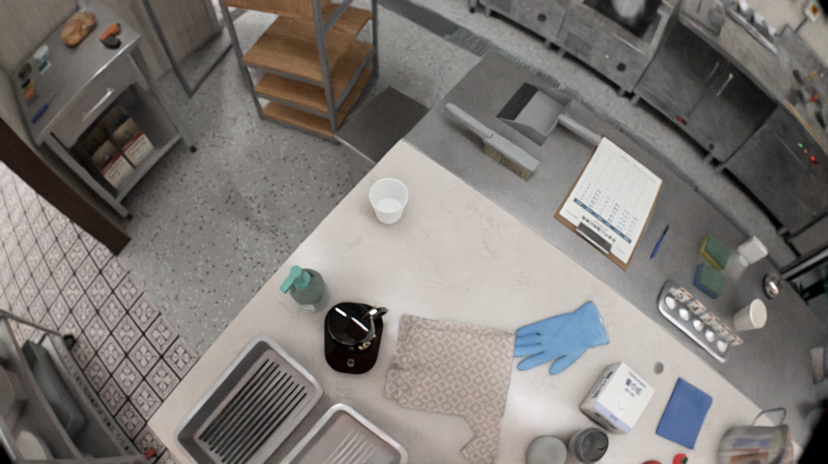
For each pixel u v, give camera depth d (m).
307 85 1.928
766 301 0.869
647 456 0.715
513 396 0.789
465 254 0.917
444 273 0.898
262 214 1.919
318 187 1.987
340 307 0.746
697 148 2.204
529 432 0.755
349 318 0.735
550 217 0.961
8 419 0.846
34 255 1.748
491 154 1.013
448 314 0.861
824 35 1.316
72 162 1.349
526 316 0.862
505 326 0.852
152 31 1.991
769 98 1.451
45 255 1.756
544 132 1.061
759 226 1.987
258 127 2.127
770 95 1.422
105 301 1.686
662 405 0.767
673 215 0.976
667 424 0.739
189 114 2.164
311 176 2.011
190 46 2.331
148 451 1.325
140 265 1.780
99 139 1.750
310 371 0.800
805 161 1.453
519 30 2.523
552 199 0.981
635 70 2.045
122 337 1.621
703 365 0.803
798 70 1.537
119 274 1.752
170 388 1.547
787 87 1.447
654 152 2.164
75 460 0.844
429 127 1.055
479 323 0.854
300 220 1.914
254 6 1.377
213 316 1.704
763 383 0.765
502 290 0.885
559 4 2.042
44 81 1.217
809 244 1.689
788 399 0.731
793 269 1.271
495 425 0.753
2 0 0.970
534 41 2.485
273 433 0.738
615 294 0.884
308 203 1.951
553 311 0.867
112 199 1.681
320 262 0.899
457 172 1.002
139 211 1.900
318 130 2.048
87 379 1.506
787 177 1.623
